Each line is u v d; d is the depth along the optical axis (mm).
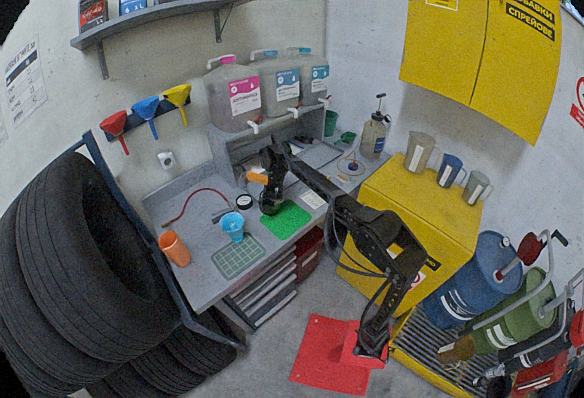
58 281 168
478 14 296
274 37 856
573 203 357
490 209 833
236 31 711
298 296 1446
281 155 580
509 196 712
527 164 569
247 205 848
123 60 454
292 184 963
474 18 318
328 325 1270
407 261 318
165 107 688
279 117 882
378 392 892
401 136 1093
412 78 631
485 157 756
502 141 645
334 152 1184
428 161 1036
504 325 594
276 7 746
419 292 946
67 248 196
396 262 321
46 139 325
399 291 350
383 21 768
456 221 751
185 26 549
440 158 969
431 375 787
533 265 649
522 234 692
